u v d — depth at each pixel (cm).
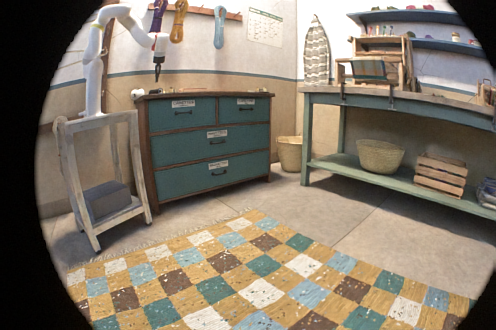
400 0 123.8
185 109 118.7
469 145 118.4
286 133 246.4
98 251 73.4
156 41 89.4
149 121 104.7
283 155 203.7
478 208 81.7
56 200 92.0
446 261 73.9
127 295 56.1
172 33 124.5
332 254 91.4
